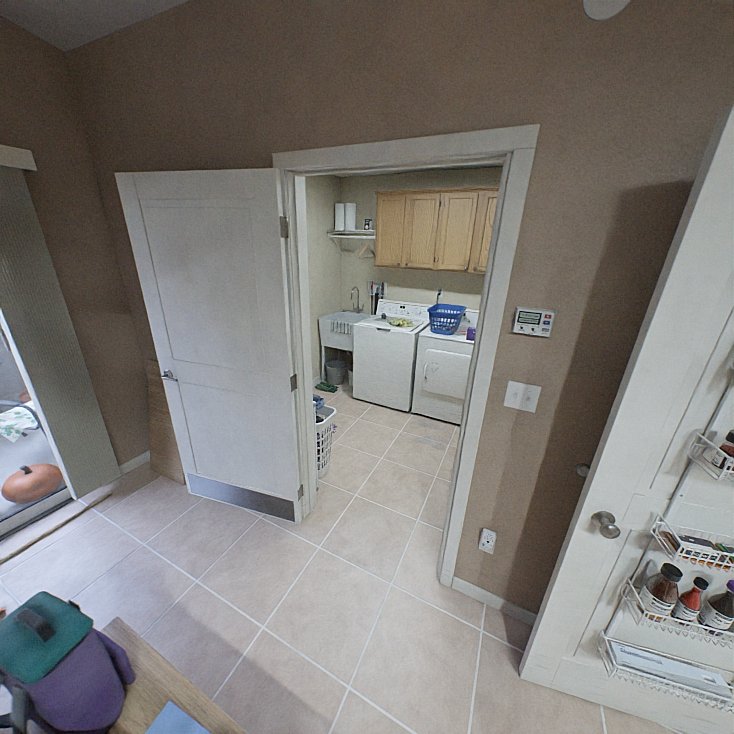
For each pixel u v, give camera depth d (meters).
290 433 1.791
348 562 1.828
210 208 1.455
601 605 1.119
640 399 0.848
